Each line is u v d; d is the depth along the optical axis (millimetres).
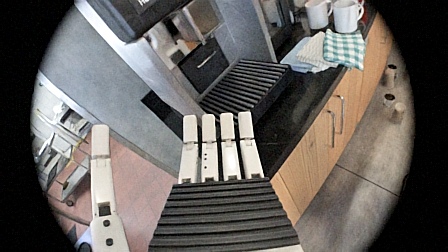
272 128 442
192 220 88
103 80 671
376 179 925
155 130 902
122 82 722
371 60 796
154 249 72
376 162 980
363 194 918
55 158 4426
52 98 3297
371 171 967
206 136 172
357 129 1170
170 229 82
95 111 691
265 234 76
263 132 447
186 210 96
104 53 638
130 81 742
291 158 506
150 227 1480
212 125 175
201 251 71
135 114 808
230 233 80
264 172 379
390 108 1120
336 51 476
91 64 622
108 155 132
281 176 509
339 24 523
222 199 106
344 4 511
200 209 96
